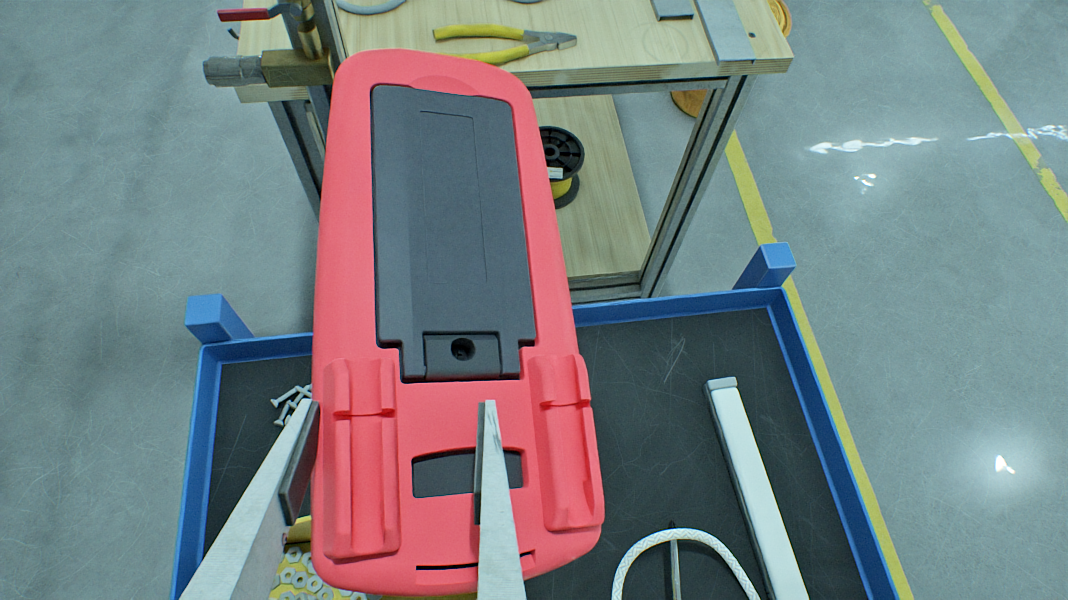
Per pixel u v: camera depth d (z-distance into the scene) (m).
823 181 1.698
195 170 1.586
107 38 1.791
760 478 0.472
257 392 0.497
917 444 1.355
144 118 1.657
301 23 0.519
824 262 1.570
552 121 1.423
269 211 1.540
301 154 0.782
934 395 1.413
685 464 0.491
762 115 1.803
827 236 1.609
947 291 1.551
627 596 0.443
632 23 0.743
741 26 0.738
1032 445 1.370
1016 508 1.300
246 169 1.597
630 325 0.547
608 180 1.351
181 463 1.241
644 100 1.802
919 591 1.211
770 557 0.446
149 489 1.214
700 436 0.503
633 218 1.306
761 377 0.531
